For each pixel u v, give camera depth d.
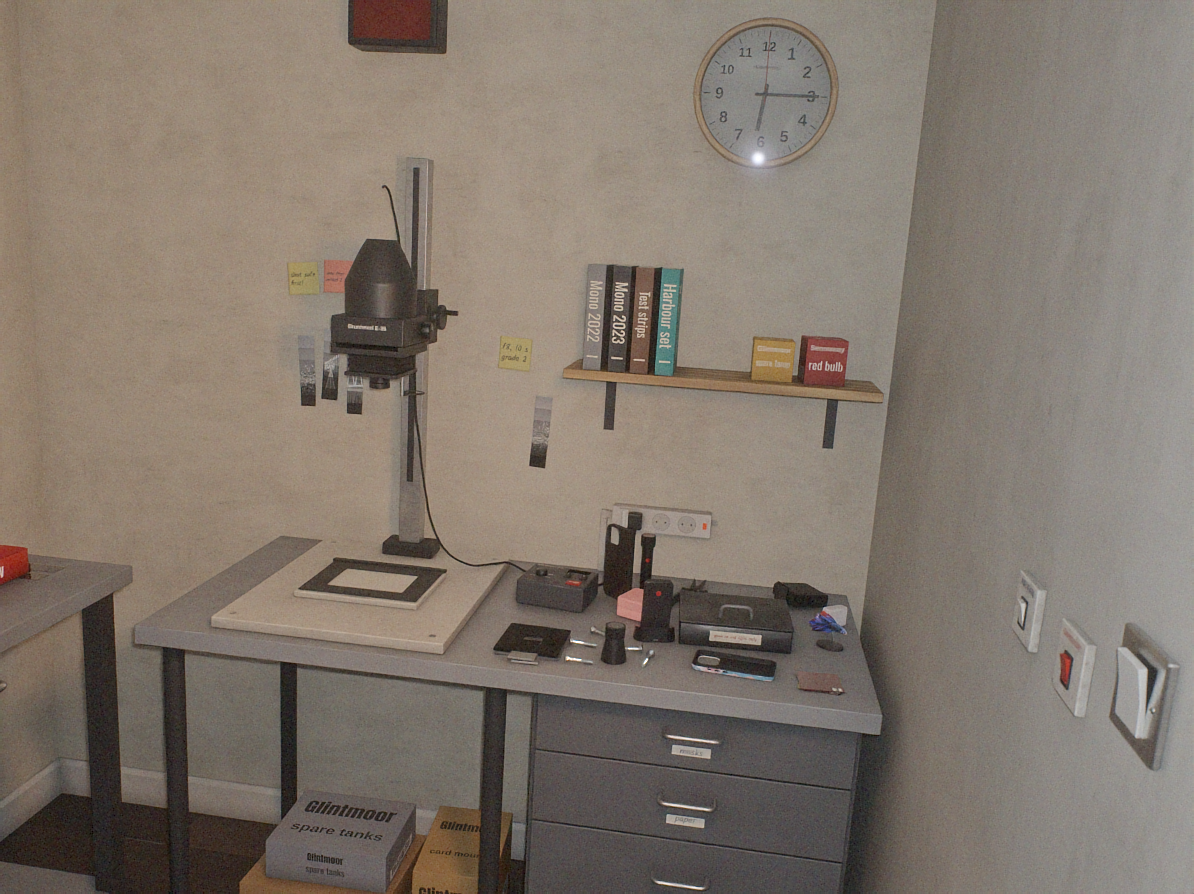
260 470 2.448
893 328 2.157
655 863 1.856
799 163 2.120
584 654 1.866
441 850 2.228
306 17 2.218
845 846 1.810
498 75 2.179
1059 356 1.058
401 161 2.248
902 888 1.601
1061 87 1.135
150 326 2.418
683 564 2.332
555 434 2.317
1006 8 1.427
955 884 1.285
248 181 2.311
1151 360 0.824
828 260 2.150
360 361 1.970
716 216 2.167
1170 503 0.766
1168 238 0.812
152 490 2.504
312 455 2.420
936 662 1.503
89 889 2.000
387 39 2.112
